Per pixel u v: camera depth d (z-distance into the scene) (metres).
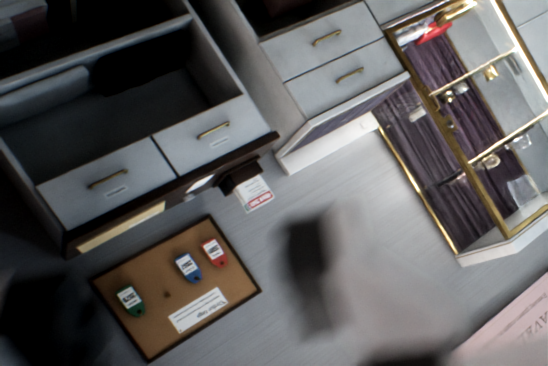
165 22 2.366
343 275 0.114
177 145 2.297
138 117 2.604
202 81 2.671
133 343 2.461
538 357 0.090
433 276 3.167
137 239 2.545
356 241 0.120
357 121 3.049
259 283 2.747
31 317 0.111
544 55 3.769
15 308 0.112
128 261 2.502
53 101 2.328
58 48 2.505
